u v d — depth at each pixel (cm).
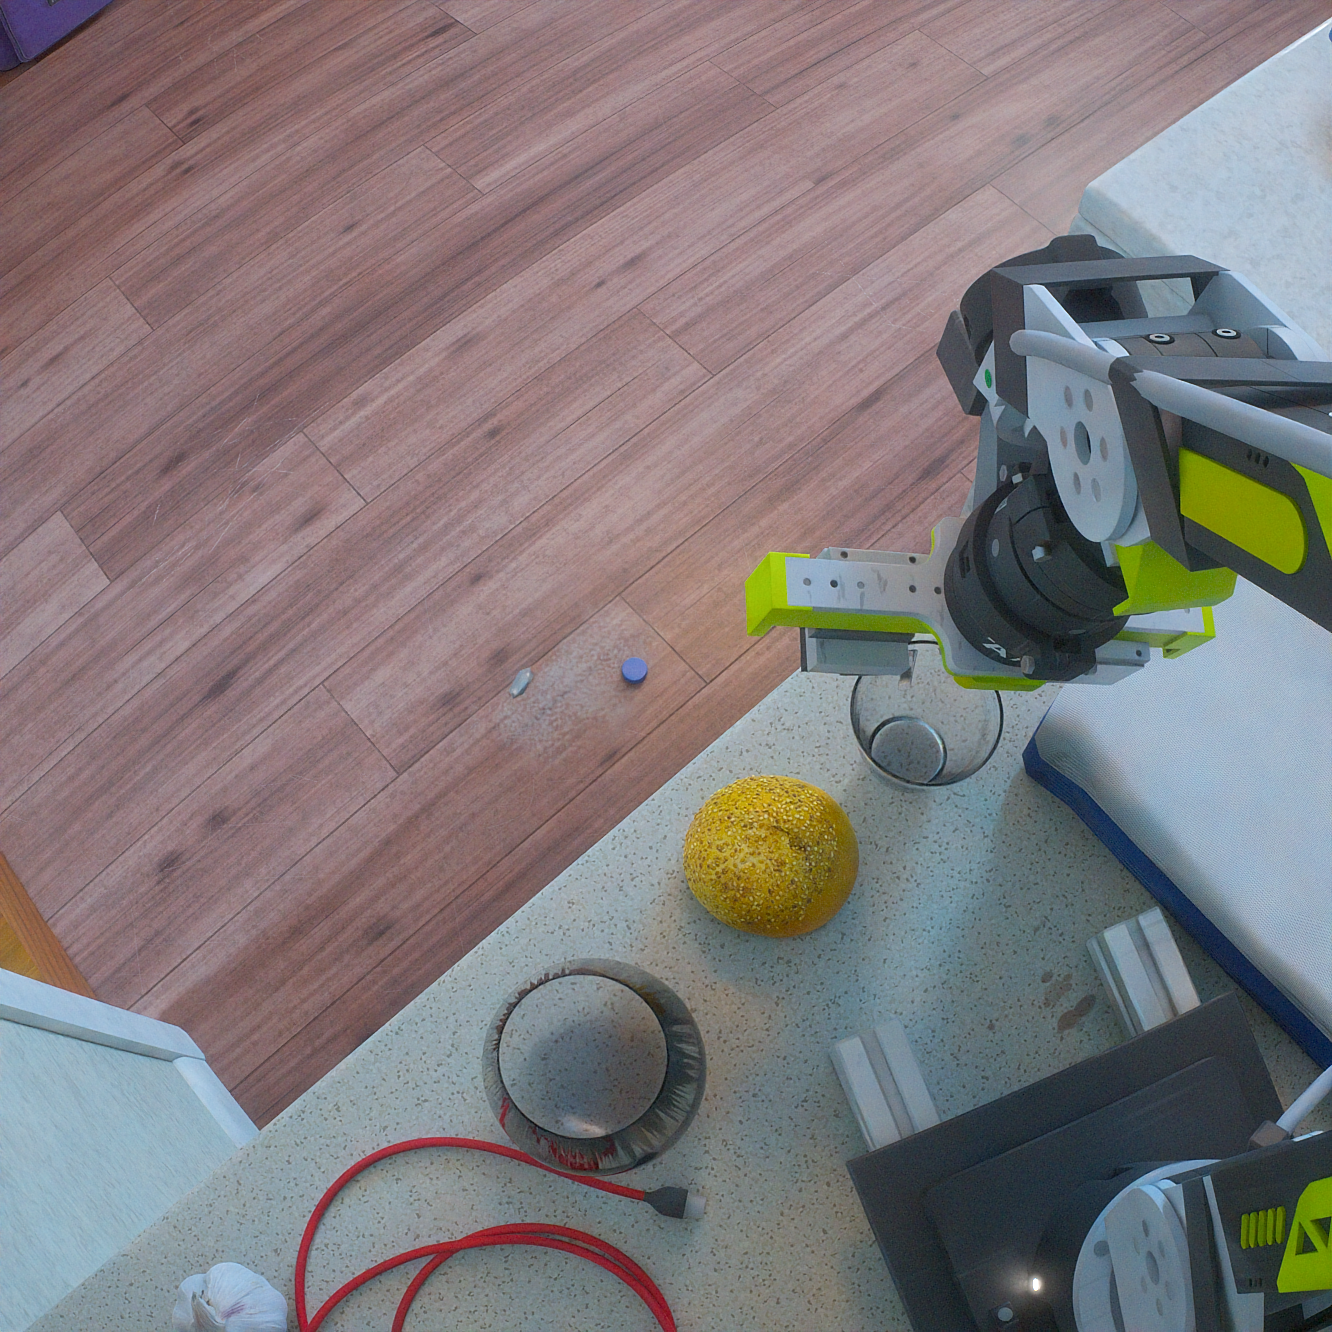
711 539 166.4
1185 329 37.6
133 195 186.6
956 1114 56.0
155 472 169.2
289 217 184.2
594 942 58.4
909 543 166.7
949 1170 51.7
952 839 60.2
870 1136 53.2
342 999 146.6
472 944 149.2
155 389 173.8
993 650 47.0
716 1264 53.7
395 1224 54.0
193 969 147.2
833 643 49.9
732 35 198.0
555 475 169.2
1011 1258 49.0
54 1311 51.7
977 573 44.2
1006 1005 57.7
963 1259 49.0
